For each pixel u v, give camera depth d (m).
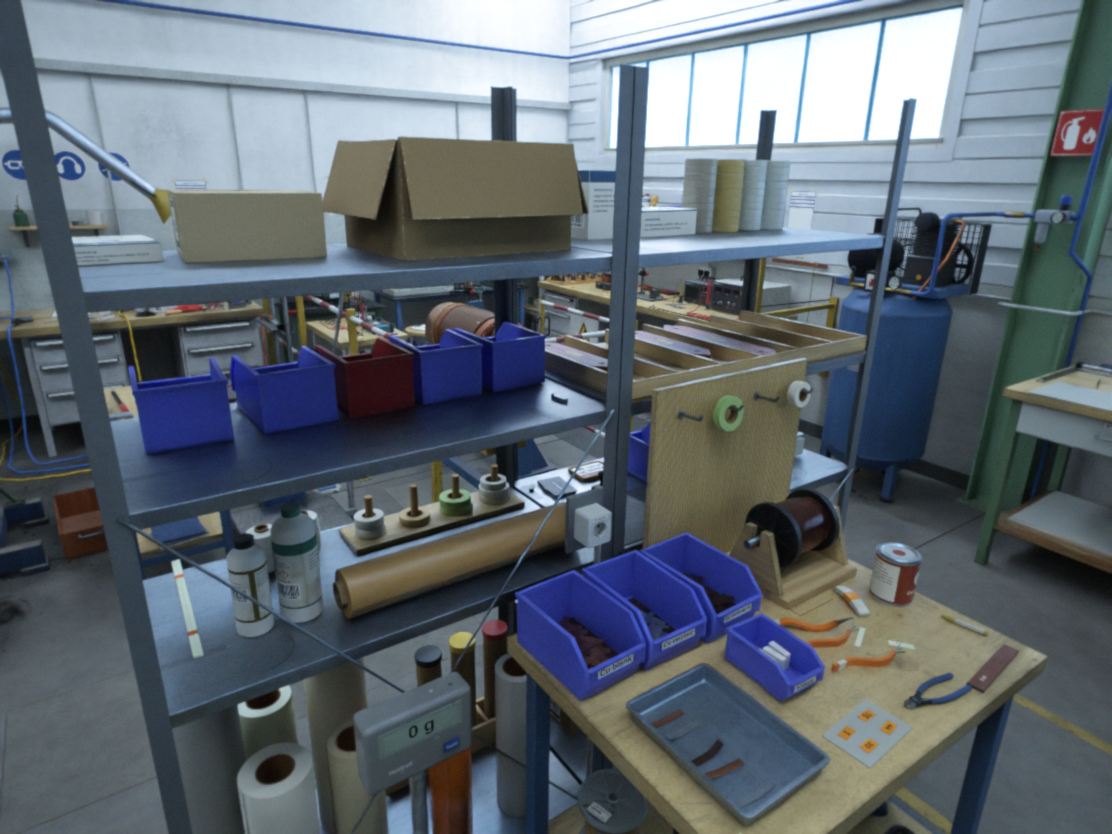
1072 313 3.475
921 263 3.751
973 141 3.906
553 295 6.239
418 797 1.402
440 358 1.574
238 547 1.347
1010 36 3.681
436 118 6.075
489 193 1.370
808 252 1.828
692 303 5.429
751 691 1.371
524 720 1.833
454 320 4.043
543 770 1.605
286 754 1.564
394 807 1.961
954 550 3.587
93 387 0.998
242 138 5.283
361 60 5.605
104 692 2.545
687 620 1.504
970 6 3.805
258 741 1.691
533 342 1.706
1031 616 3.062
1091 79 3.364
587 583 1.496
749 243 1.766
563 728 2.243
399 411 1.545
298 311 4.816
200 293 1.045
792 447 1.906
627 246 1.475
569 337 2.033
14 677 2.616
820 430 5.049
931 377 3.882
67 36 4.569
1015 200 3.803
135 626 1.122
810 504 1.722
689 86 5.560
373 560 1.481
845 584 1.733
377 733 1.273
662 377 1.653
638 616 1.399
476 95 6.160
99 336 4.486
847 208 4.584
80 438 4.878
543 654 1.420
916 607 1.646
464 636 2.083
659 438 1.596
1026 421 3.165
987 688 1.392
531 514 1.687
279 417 1.403
